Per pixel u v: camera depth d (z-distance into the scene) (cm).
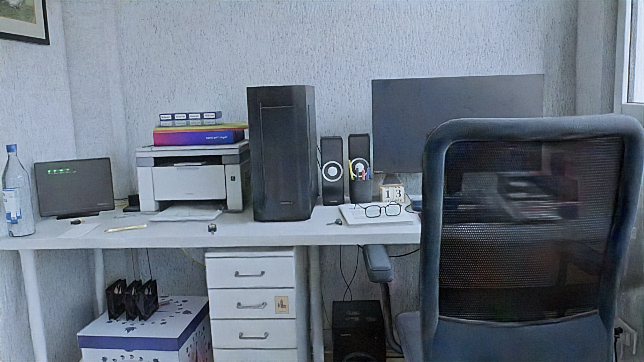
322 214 190.7
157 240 167.6
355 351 201.0
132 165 241.6
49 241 169.9
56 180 196.7
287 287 169.7
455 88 199.8
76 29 220.0
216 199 197.9
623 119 107.3
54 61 213.3
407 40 225.2
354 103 230.9
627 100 191.9
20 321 187.3
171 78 234.0
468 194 114.2
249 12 227.3
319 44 227.6
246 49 229.9
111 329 187.8
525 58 223.3
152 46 232.3
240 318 172.4
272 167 176.8
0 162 179.1
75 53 221.7
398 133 203.9
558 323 123.8
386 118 203.2
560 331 123.1
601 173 112.7
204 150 194.5
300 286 184.5
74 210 200.4
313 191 195.0
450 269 122.0
